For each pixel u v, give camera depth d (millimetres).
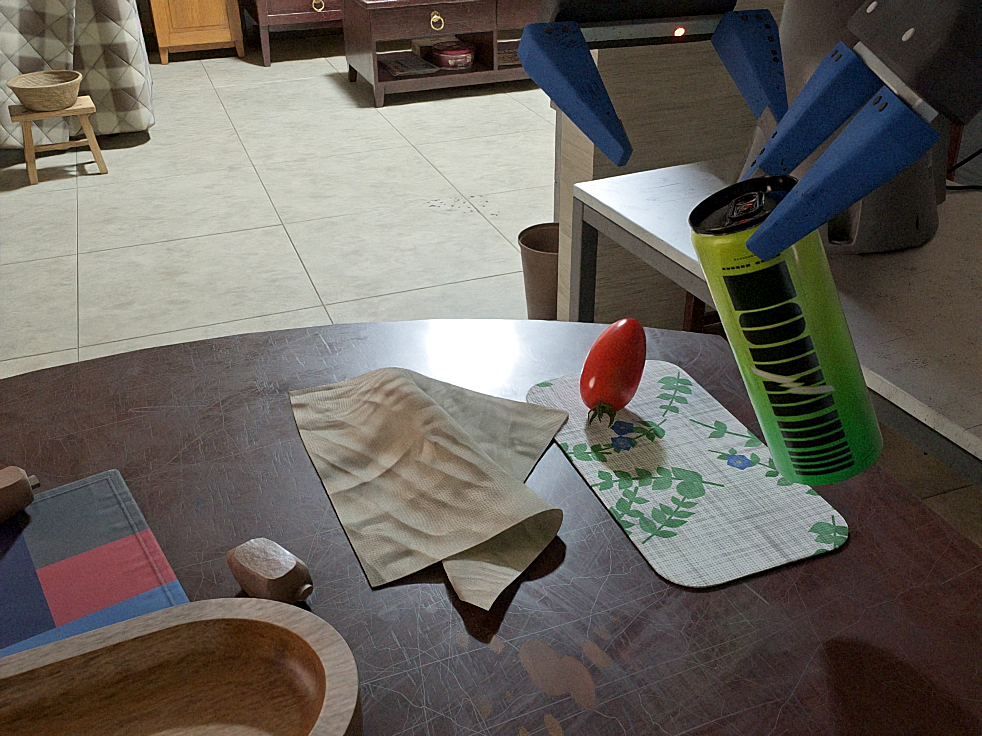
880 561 527
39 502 578
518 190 3209
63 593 511
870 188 390
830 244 1030
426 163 3463
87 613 498
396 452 602
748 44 534
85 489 589
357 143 3678
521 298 2511
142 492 590
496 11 4067
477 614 497
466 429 642
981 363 830
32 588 514
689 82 1860
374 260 2733
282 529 558
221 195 3207
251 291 2570
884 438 1941
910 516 560
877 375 816
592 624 490
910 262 1012
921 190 1036
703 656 471
